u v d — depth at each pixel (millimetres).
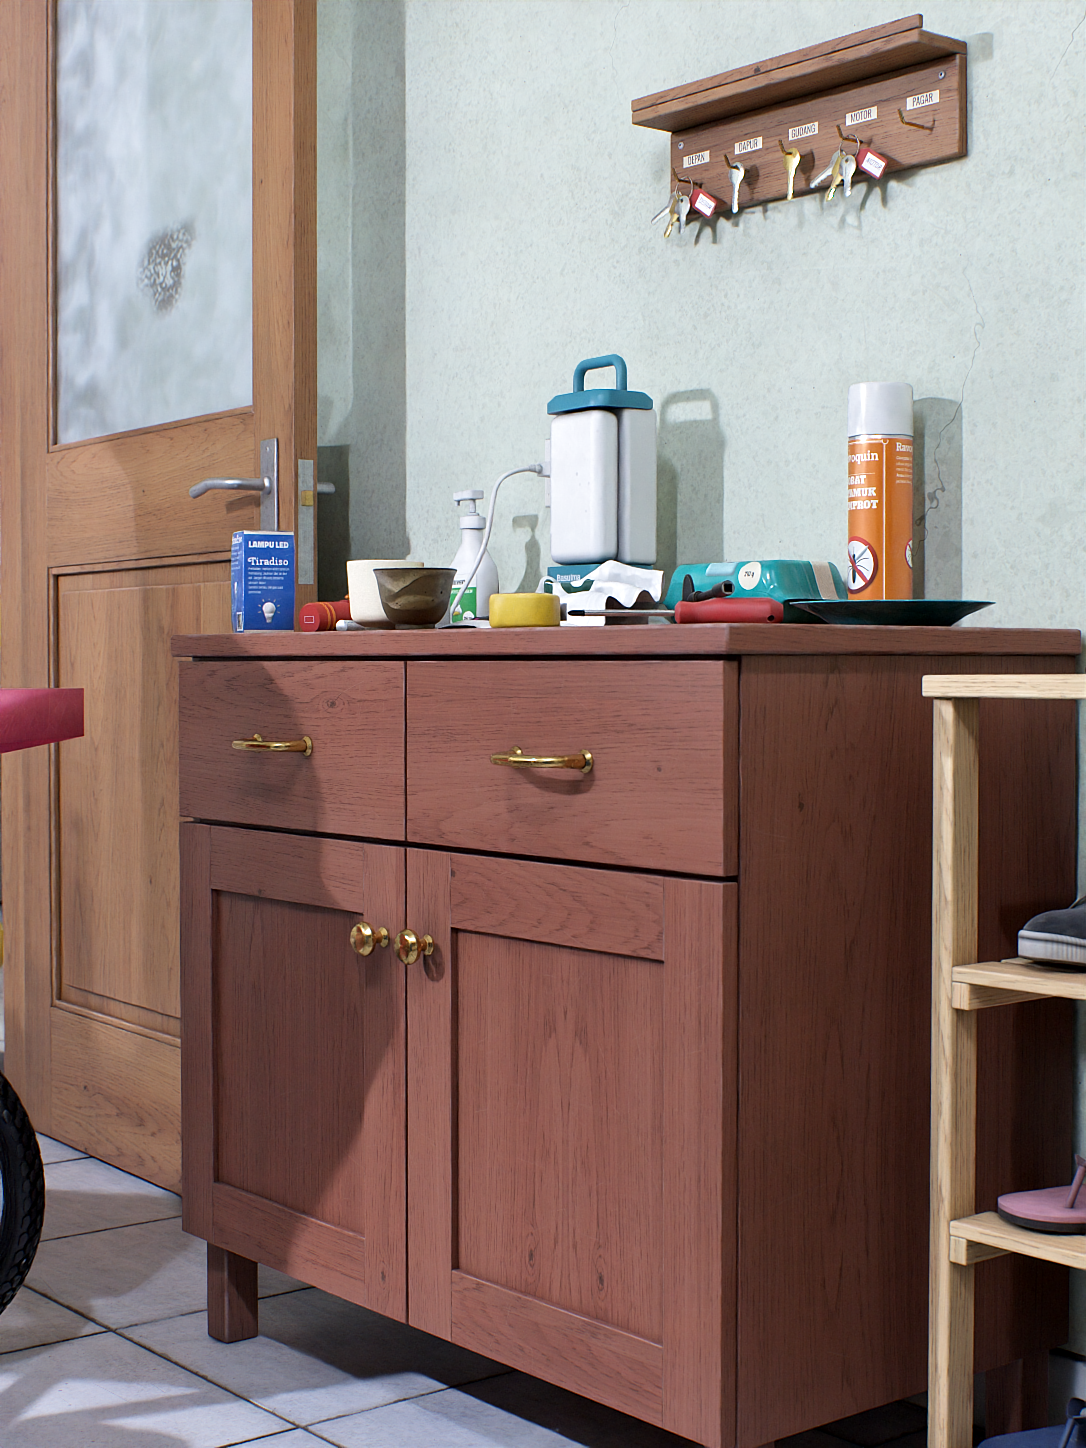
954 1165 1749
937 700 1747
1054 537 2033
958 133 2094
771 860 1751
